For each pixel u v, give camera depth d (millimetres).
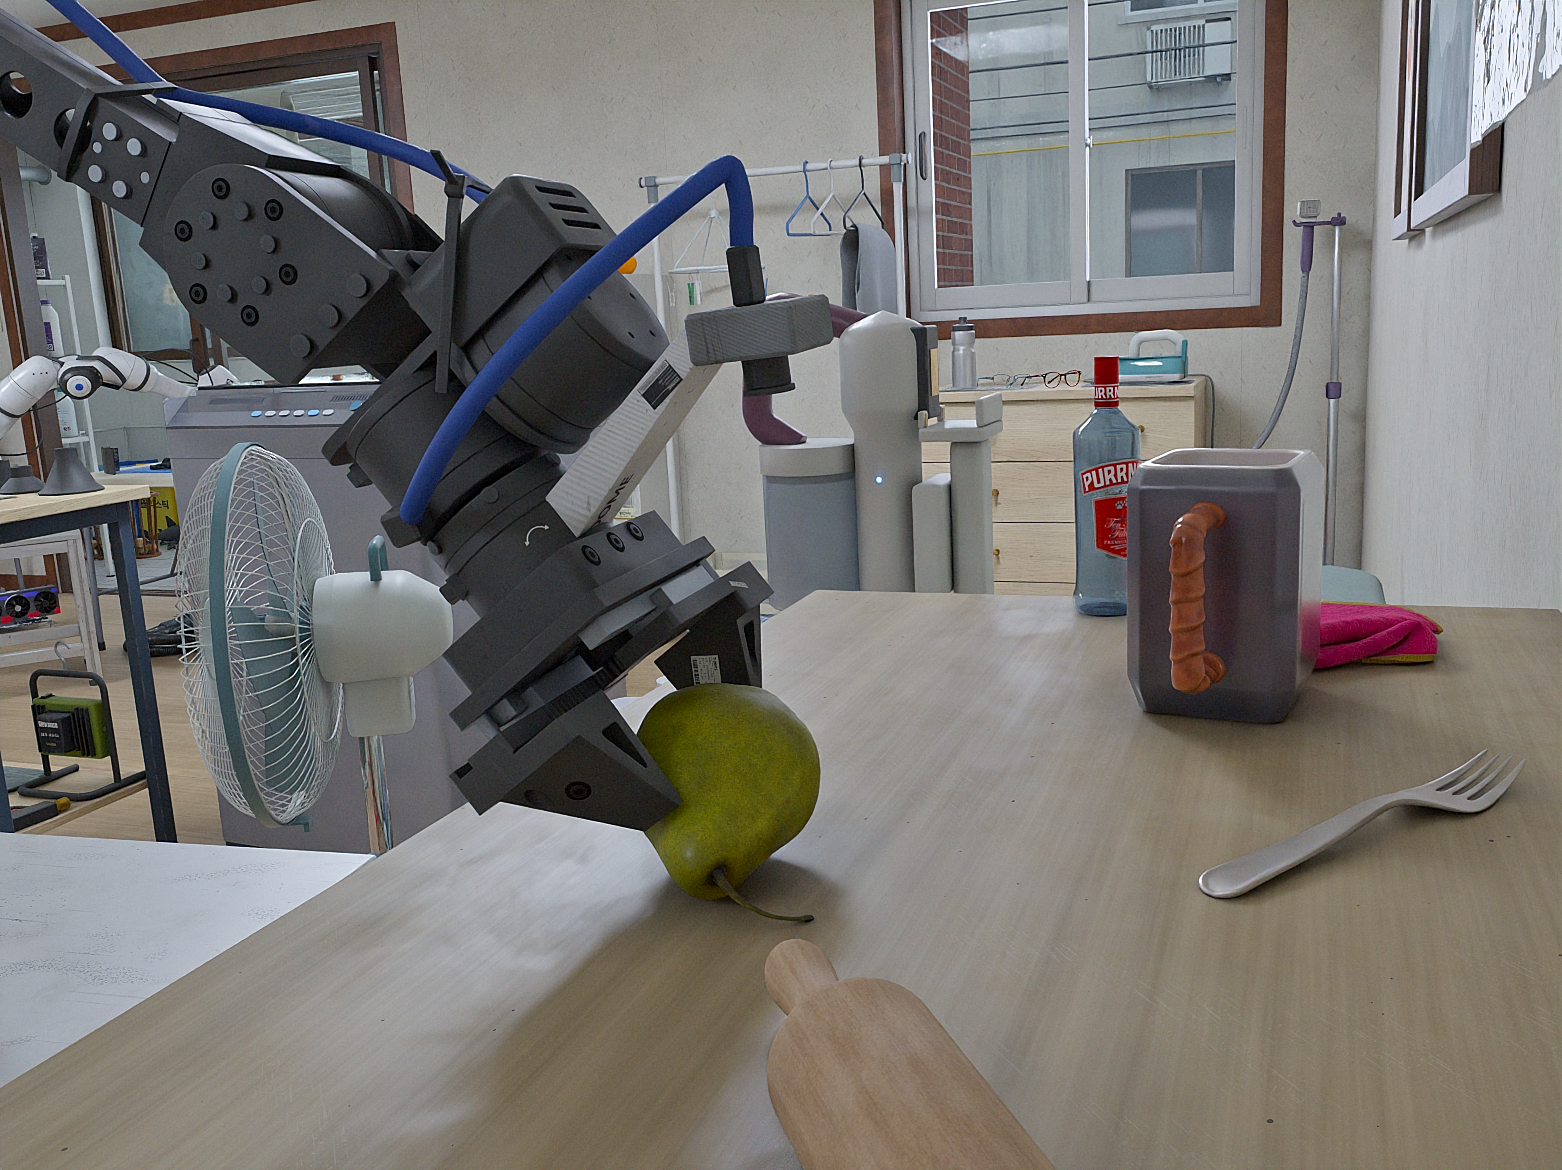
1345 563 4115
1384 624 711
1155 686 622
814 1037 293
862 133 4367
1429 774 536
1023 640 781
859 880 464
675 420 456
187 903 756
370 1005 395
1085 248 4301
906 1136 252
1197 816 505
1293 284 4009
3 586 6143
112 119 477
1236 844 478
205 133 468
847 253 4165
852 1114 266
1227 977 386
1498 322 1171
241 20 5103
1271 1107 323
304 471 2391
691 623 498
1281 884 444
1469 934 404
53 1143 334
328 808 2533
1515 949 393
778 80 4428
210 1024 389
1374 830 484
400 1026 382
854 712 658
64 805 2624
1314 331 4015
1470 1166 298
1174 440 3794
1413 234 2110
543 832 523
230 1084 357
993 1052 353
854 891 456
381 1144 327
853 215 4431
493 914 452
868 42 4302
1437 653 709
